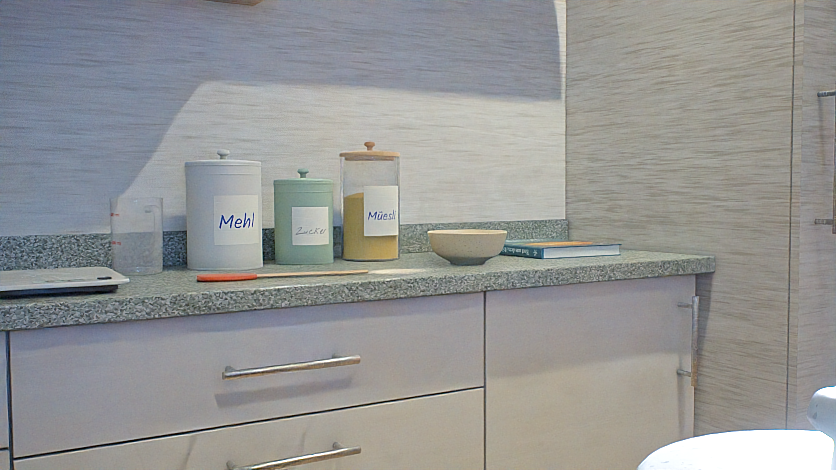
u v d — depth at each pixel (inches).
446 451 53.91
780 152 59.67
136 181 58.64
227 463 46.30
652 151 69.54
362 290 48.91
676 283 64.10
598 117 74.61
